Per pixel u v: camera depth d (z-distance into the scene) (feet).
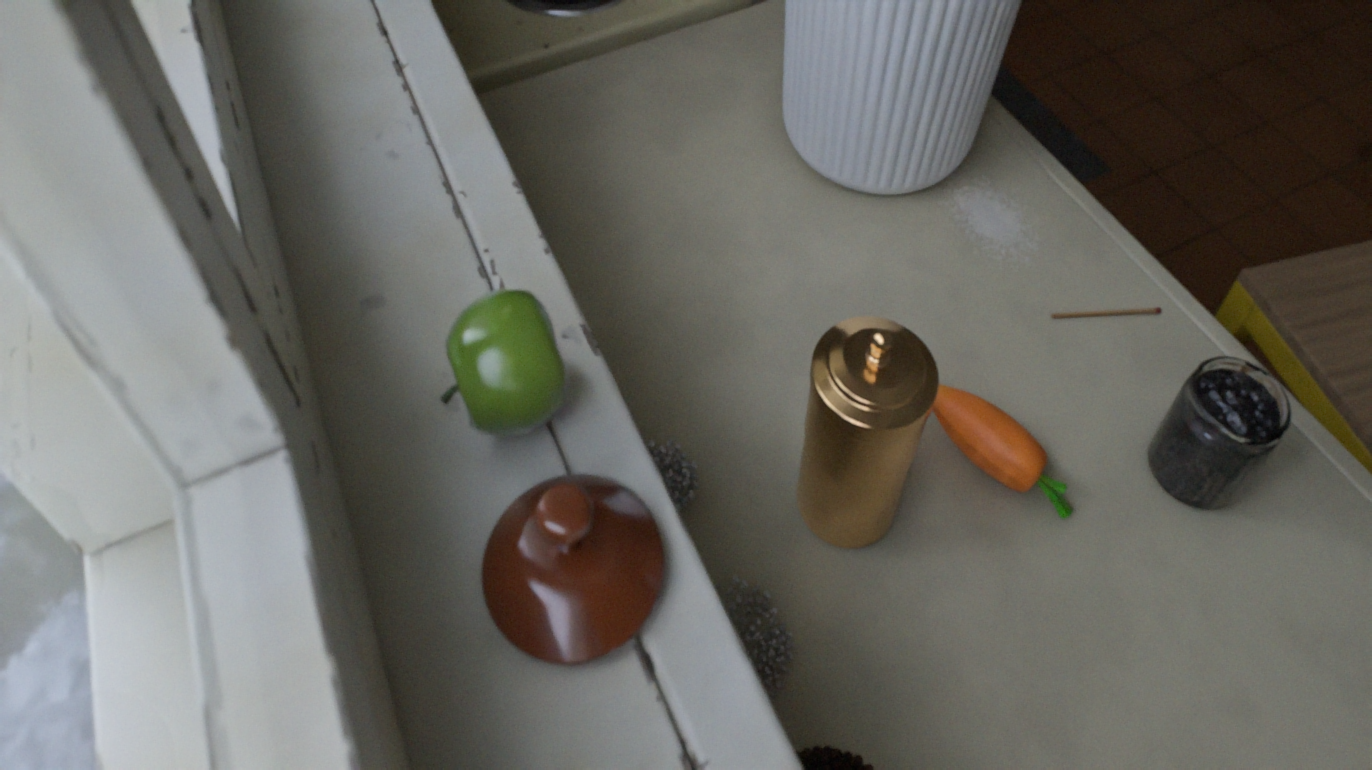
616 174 2.925
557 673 1.197
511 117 3.091
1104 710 1.951
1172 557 2.154
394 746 1.047
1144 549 2.166
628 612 1.197
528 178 2.916
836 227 2.785
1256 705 1.956
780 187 2.888
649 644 1.223
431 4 2.089
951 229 2.778
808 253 2.723
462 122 1.840
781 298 2.622
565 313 1.550
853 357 1.867
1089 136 7.585
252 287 1.114
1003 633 2.049
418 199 1.712
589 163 2.956
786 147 2.997
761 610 2.083
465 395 1.281
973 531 2.195
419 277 1.599
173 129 0.923
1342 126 7.643
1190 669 2.001
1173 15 8.570
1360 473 2.283
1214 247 6.852
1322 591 2.104
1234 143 7.526
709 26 3.387
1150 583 2.117
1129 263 2.694
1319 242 6.877
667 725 1.159
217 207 1.044
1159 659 2.014
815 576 2.130
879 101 2.572
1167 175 7.308
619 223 2.798
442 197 1.715
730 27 3.383
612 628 1.185
